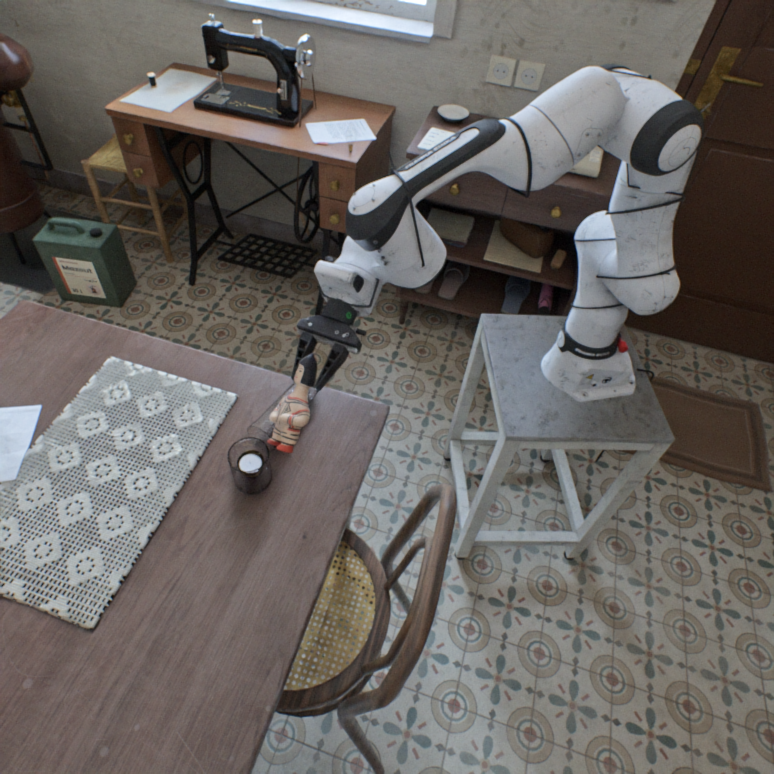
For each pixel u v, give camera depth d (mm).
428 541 940
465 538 1616
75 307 2362
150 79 2015
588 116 755
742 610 1685
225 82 2105
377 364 2248
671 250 1018
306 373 836
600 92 750
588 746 1433
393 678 789
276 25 2001
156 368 1185
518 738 1435
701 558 1785
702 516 1884
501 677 1525
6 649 822
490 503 1456
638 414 1285
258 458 1000
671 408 2179
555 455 1858
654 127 767
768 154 1827
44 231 2183
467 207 1888
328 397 1161
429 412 2105
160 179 2111
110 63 2318
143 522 955
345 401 1157
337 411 1139
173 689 799
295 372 864
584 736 1447
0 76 1958
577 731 1453
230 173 2531
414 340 2348
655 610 1669
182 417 1102
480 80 1922
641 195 938
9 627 841
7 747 747
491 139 753
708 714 1499
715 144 1853
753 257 2076
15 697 783
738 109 1753
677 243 2127
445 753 1406
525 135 762
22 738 754
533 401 1292
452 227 2145
